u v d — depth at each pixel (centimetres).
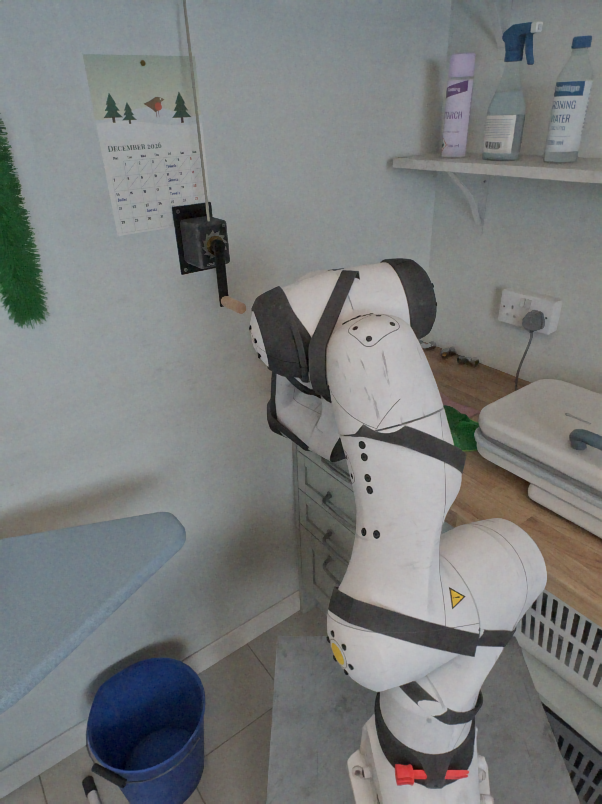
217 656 169.7
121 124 97.0
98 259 103.5
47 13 84.7
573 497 91.9
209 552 151.5
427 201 150.7
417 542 49.3
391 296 58.0
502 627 53.6
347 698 80.6
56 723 141.5
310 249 132.7
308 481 153.7
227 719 154.9
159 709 149.9
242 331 129.8
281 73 111.3
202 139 106.7
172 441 129.7
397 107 132.2
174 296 115.8
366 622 47.8
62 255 99.4
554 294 131.8
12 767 137.0
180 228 110.4
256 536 160.9
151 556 92.8
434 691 57.1
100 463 120.3
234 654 173.4
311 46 113.0
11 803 137.9
